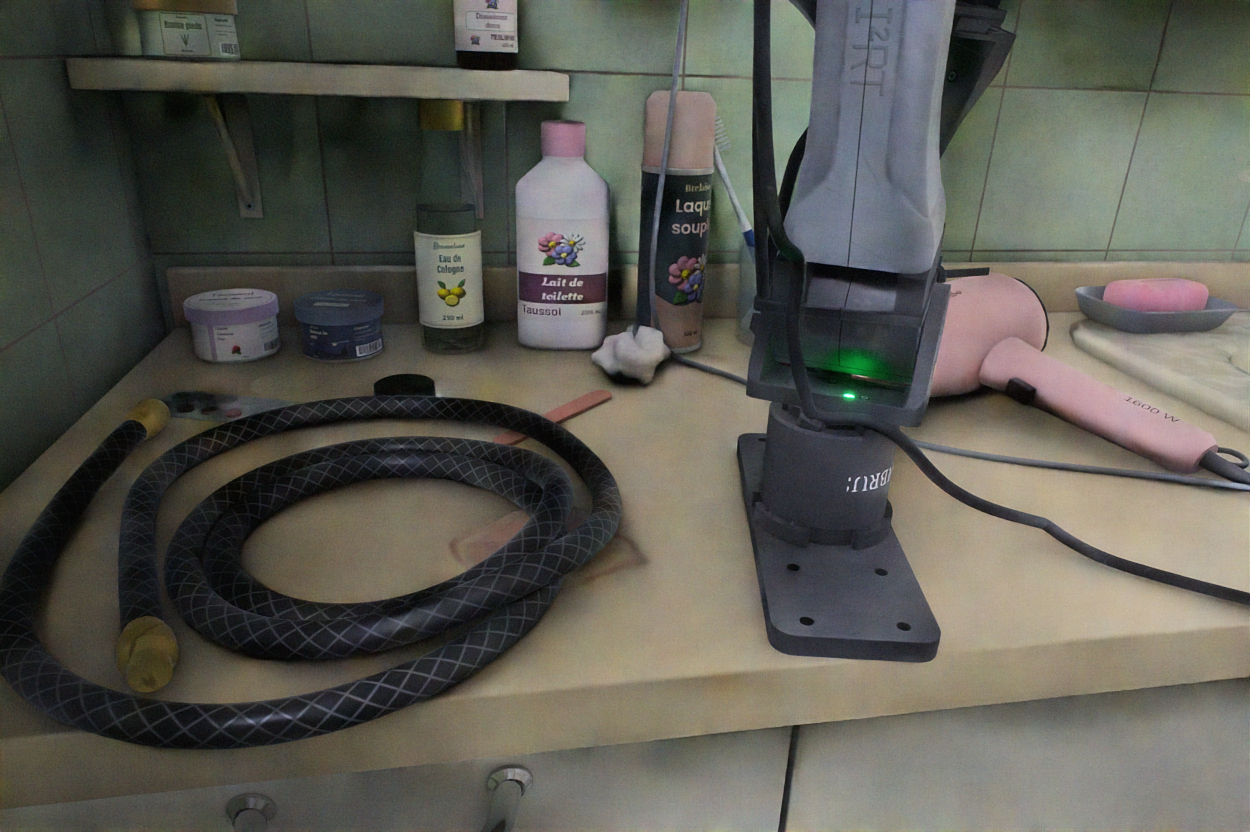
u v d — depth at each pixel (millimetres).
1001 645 354
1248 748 471
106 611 354
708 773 405
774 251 385
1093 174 811
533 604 347
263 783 361
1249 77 800
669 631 355
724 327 762
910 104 320
